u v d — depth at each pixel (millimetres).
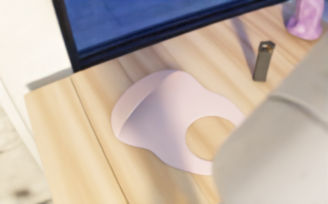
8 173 921
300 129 73
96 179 521
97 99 640
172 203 488
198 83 654
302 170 68
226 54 714
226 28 779
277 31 767
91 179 521
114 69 696
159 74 656
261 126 83
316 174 65
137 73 685
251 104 614
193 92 638
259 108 92
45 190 1075
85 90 658
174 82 659
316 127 71
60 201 495
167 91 643
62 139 578
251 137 83
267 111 86
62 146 567
